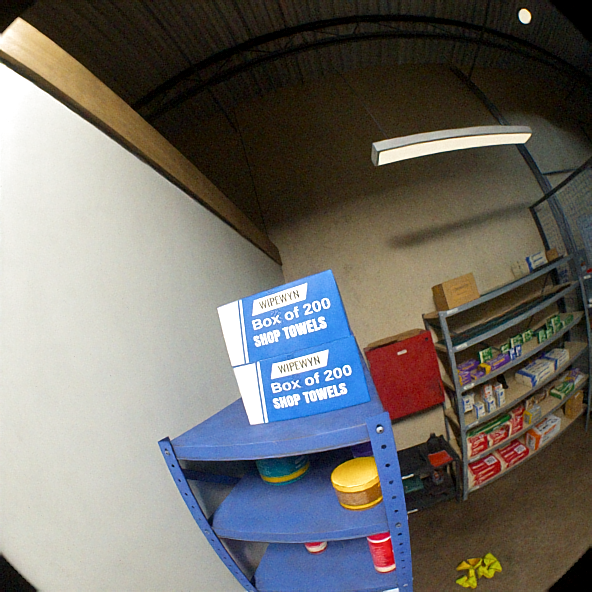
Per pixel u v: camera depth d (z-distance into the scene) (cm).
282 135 250.2
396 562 25.5
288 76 245.2
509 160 184.2
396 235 211.1
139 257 55.6
